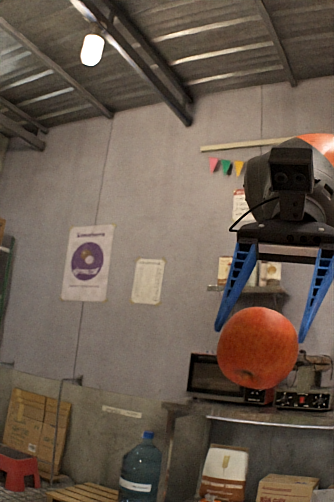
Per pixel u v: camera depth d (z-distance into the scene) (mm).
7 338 3297
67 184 3485
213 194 2841
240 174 2794
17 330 3271
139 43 2549
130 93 3208
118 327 2864
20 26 2489
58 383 2945
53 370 2999
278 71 2720
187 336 2621
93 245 3168
